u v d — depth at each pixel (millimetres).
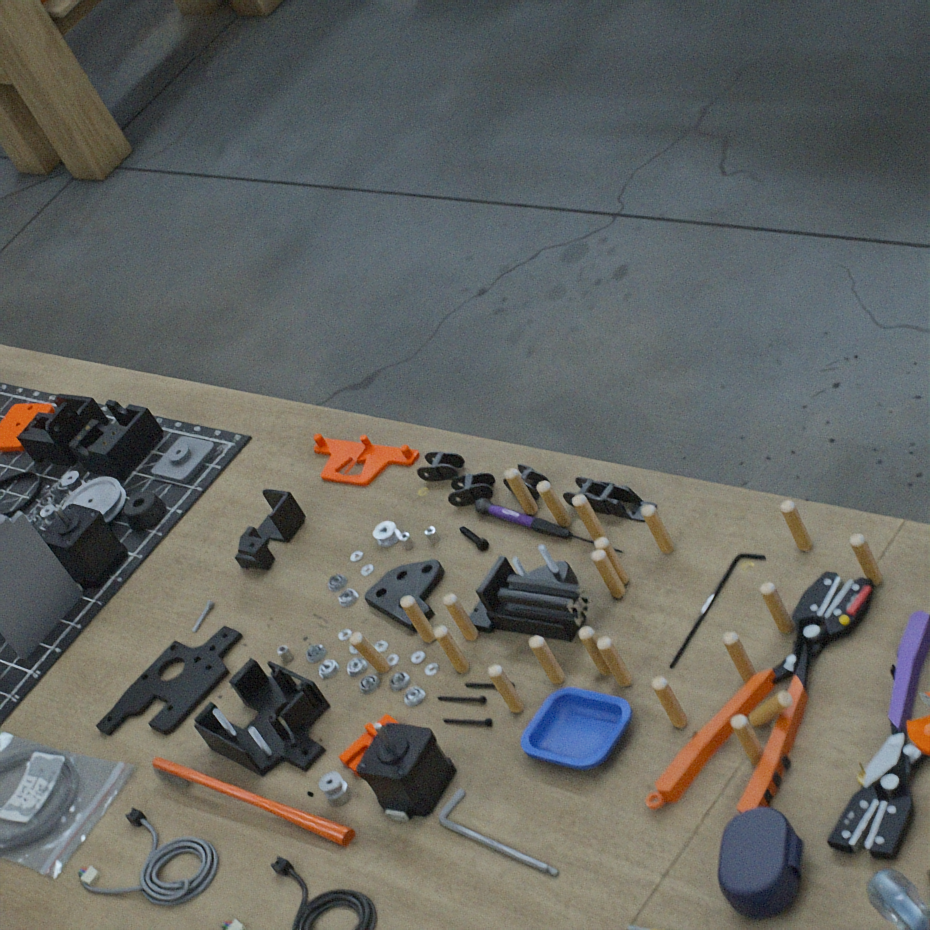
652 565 1531
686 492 1571
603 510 1588
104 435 1875
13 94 4089
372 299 3386
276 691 1588
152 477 1858
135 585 1762
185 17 4438
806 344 2879
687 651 1456
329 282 3473
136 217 3899
